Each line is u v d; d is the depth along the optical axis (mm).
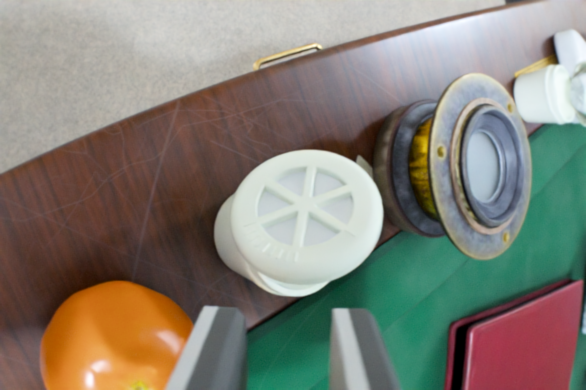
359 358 79
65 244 176
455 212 222
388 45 270
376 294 266
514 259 425
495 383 375
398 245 274
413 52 282
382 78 267
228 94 215
